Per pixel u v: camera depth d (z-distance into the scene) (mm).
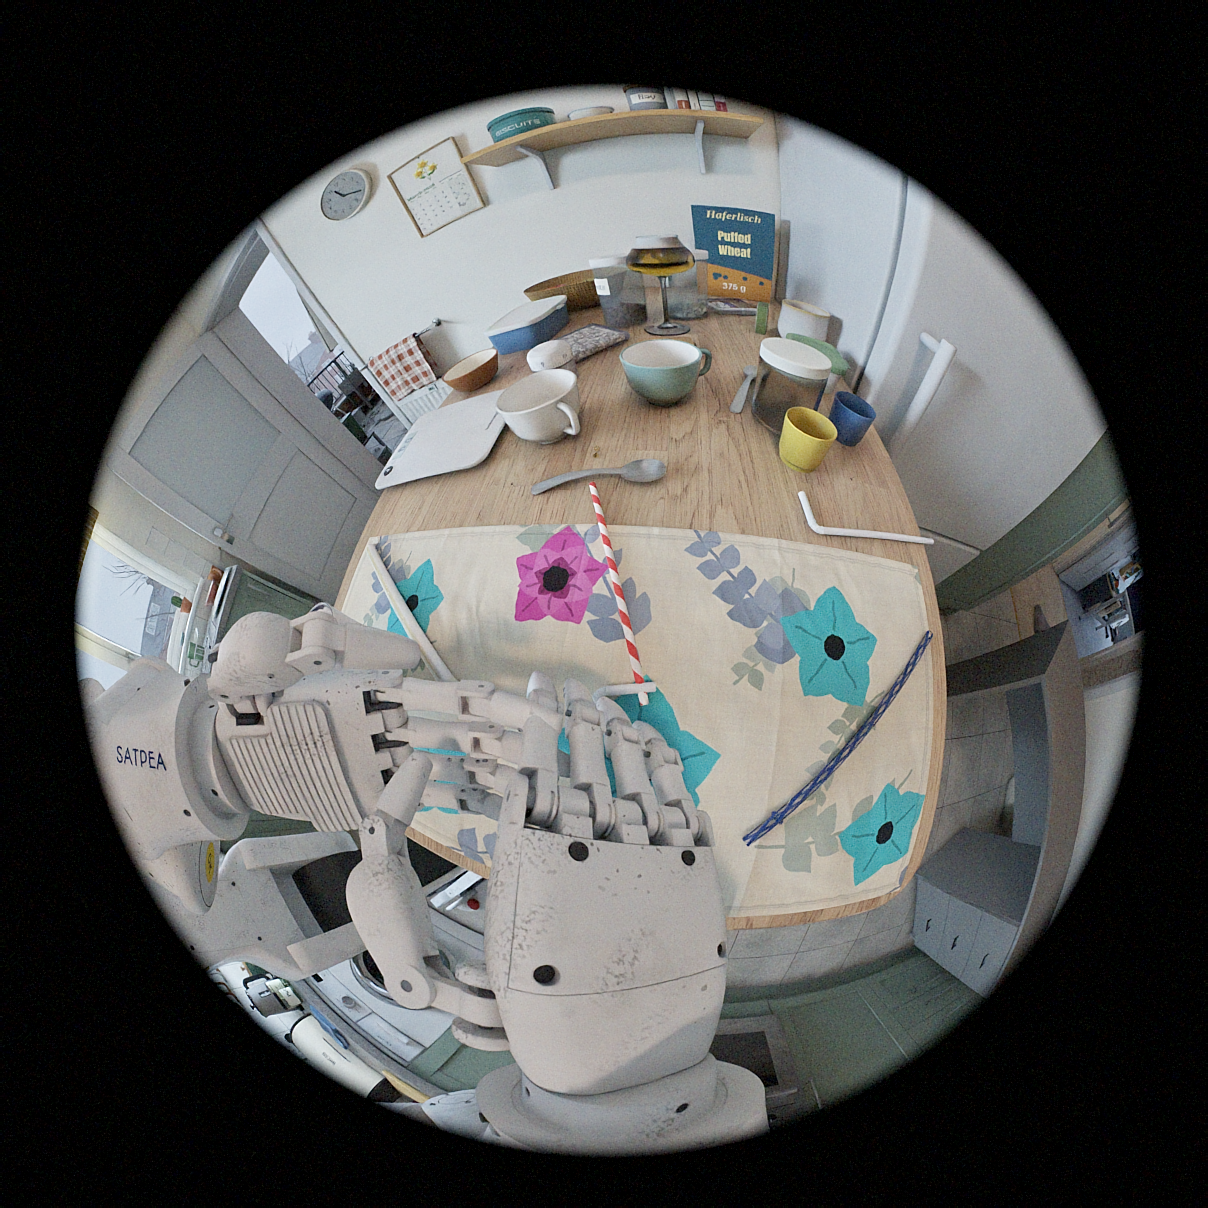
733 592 212
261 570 937
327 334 1149
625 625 212
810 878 135
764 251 268
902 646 171
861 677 174
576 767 101
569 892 55
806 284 268
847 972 421
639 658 210
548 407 236
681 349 253
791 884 137
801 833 150
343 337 523
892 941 421
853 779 153
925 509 369
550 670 218
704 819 99
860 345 214
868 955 438
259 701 58
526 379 264
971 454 203
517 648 228
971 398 128
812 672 184
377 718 99
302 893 154
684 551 229
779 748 173
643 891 62
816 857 140
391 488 345
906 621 176
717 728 186
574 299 430
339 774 83
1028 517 220
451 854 184
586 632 223
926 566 184
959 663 706
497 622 239
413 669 241
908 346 138
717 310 379
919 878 521
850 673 177
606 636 219
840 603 193
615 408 303
